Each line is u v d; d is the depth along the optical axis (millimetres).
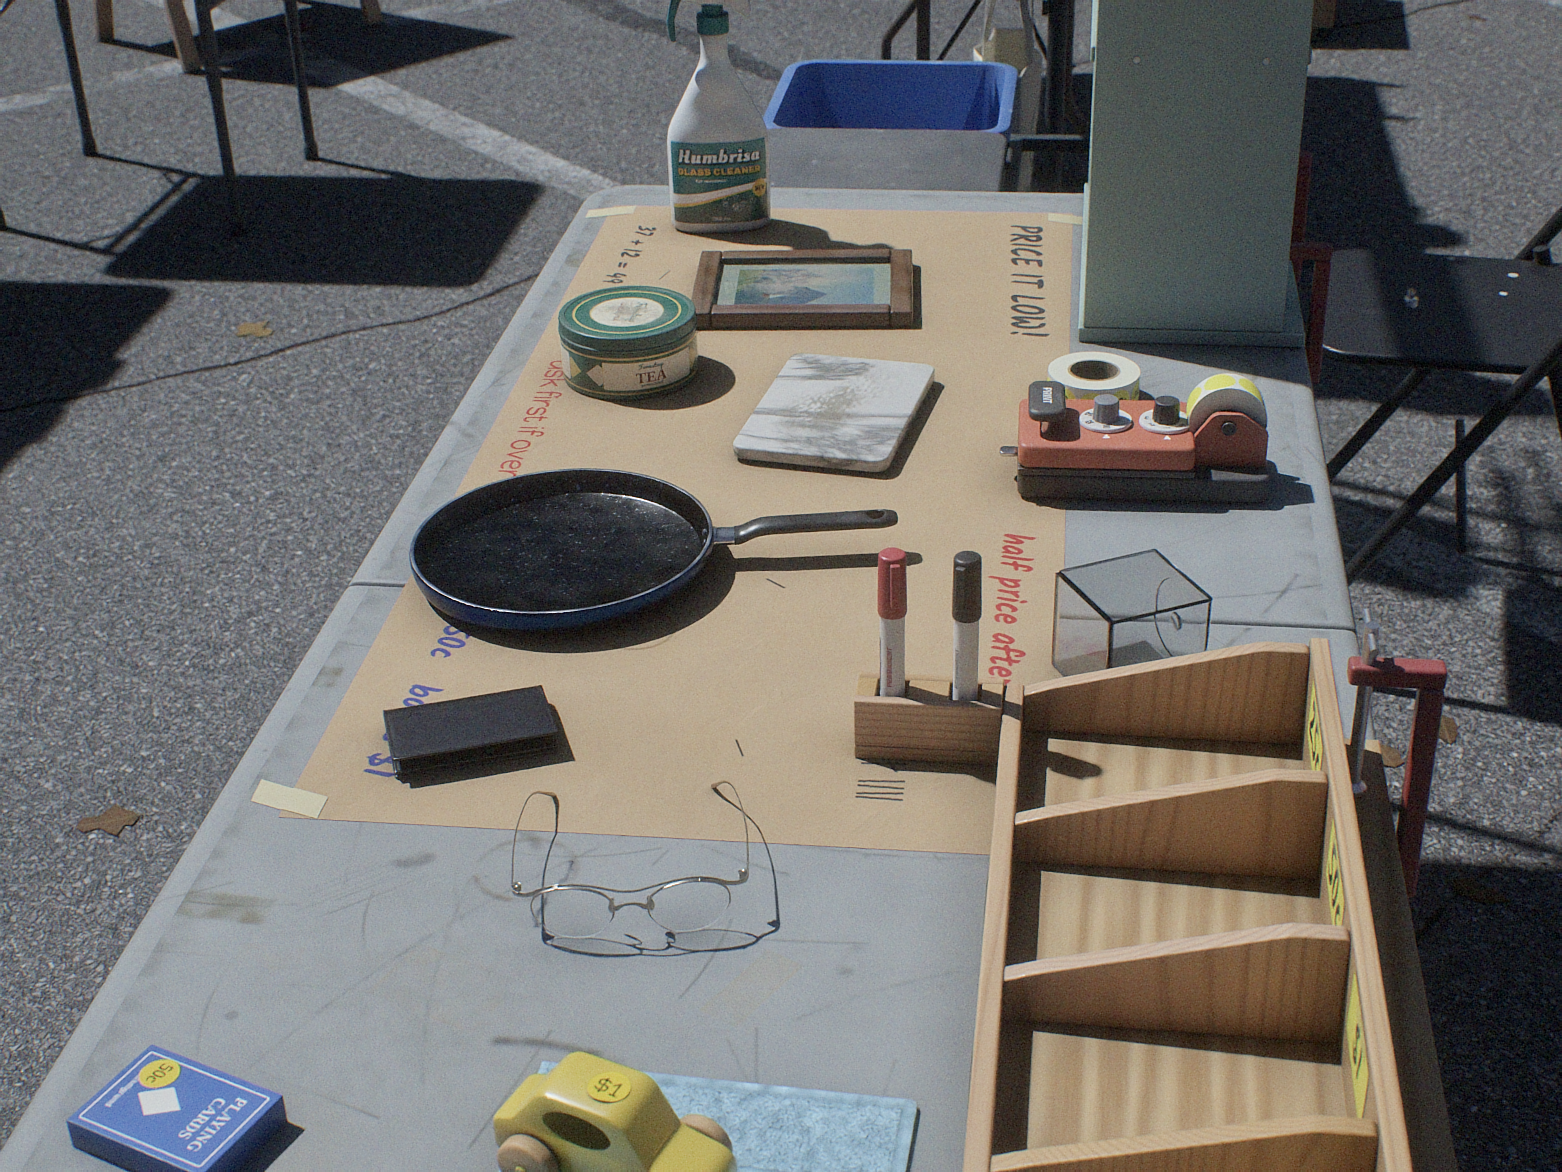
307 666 1562
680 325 1929
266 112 5155
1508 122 4838
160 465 3527
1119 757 1412
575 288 2173
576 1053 1105
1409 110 4931
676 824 1382
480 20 5808
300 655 3000
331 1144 1144
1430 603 3037
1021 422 1764
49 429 3657
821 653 1557
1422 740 1339
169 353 3923
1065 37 3259
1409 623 2992
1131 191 1944
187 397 3754
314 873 1349
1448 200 4421
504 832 1381
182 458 3547
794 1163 1118
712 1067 1187
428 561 1673
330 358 3883
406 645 1583
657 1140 1079
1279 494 1750
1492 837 2566
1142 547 1680
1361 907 1153
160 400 3747
